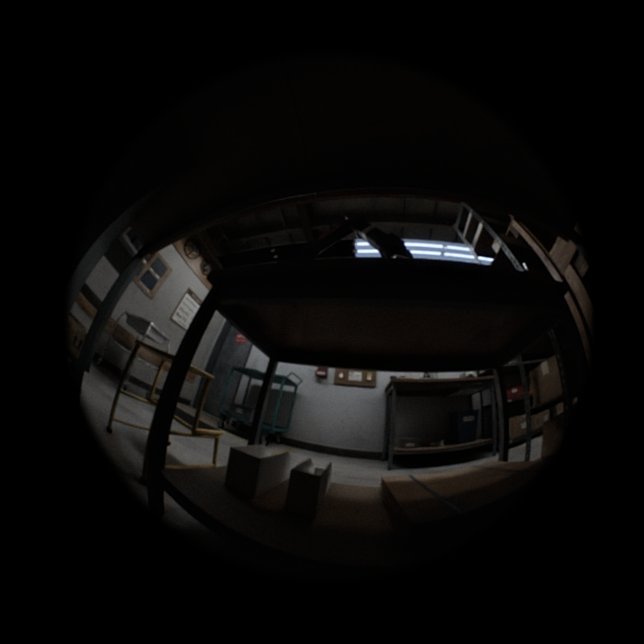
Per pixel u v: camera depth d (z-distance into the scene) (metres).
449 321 0.445
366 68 0.092
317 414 2.059
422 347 0.600
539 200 0.170
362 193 0.343
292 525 0.182
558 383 0.286
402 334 0.543
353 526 0.197
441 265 0.313
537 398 0.408
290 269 0.382
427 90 0.105
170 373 0.301
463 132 0.158
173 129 0.144
